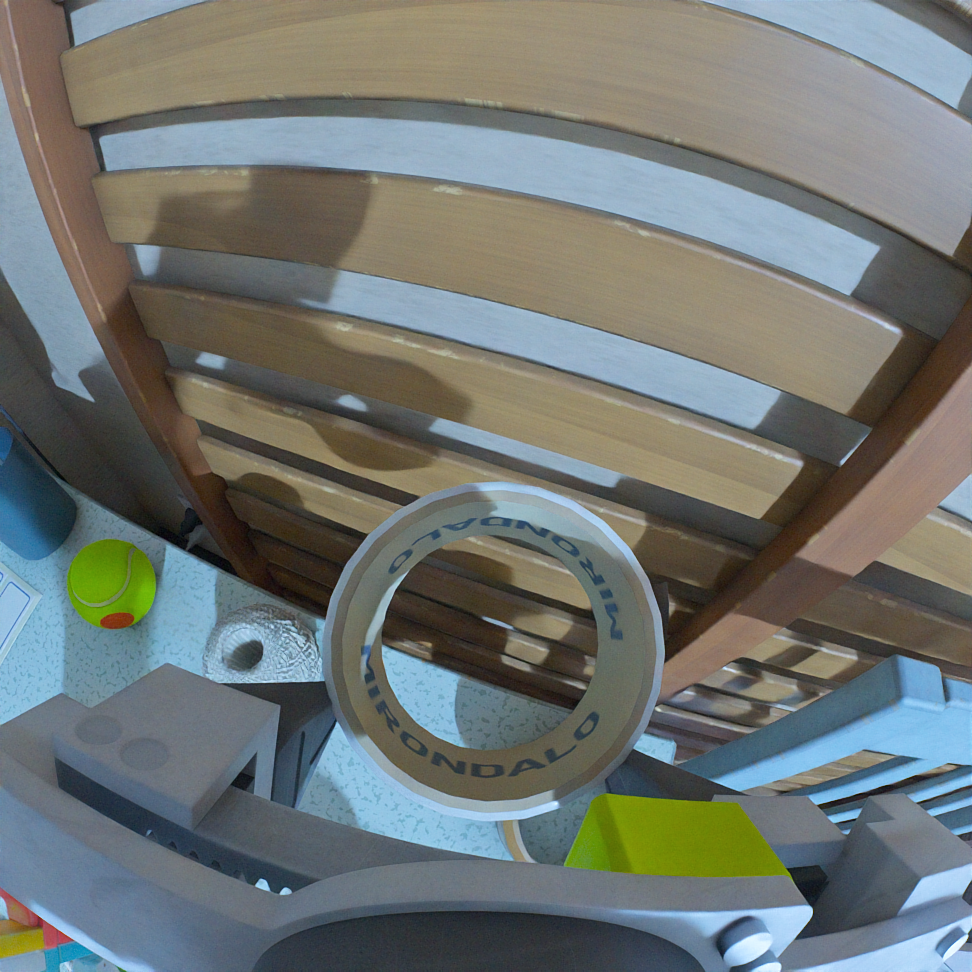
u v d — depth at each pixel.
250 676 0.228
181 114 0.217
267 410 0.372
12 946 0.075
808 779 0.684
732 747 0.251
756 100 0.125
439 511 0.120
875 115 0.108
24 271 0.405
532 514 0.128
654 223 0.201
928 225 0.125
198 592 0.316
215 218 0.242
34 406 0.639
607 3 0.117
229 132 0.223
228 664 0.231
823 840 0.053
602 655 0.146
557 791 0.098
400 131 0.203
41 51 0.152
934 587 0.306
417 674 0.297
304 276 0.300
